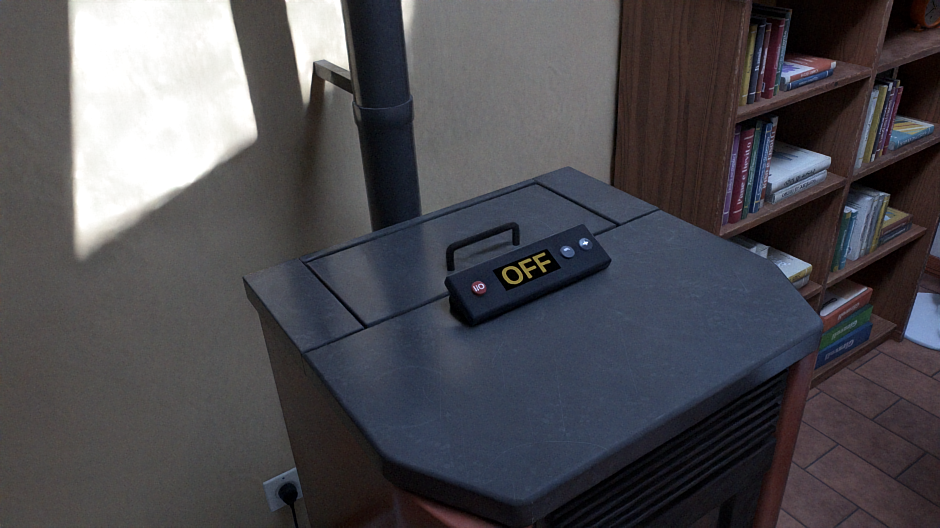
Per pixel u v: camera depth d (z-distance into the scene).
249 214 1.207
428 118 1.327
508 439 0.632
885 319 2.269
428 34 1.258
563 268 0.830
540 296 0.823
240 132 1.143
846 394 2.073
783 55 1.416
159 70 1.041
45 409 1.147
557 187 1.071
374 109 0.976
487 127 1.411
